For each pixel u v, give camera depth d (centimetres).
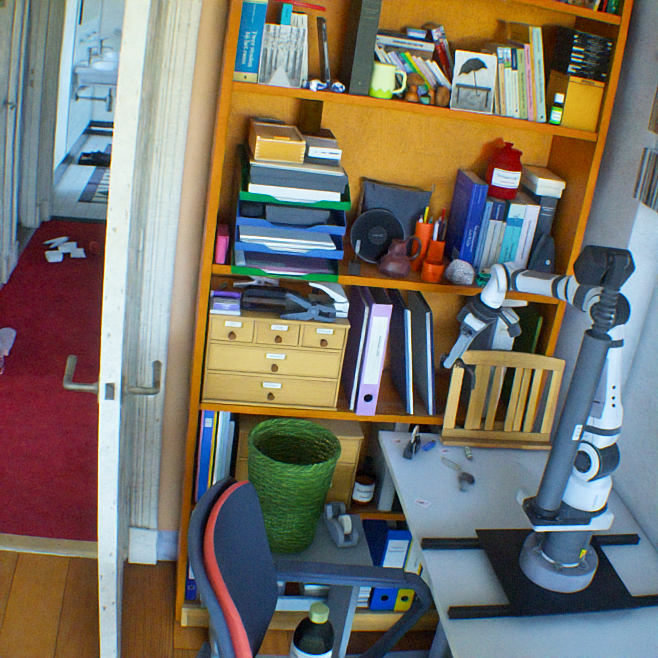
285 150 194.1
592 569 172.1
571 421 155.2
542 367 227.7
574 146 217.4
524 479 216.7
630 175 201.9
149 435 255.5
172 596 262.0
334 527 226.9
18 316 432.2
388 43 205.2
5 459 314.6
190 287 238.9
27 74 527.0
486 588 174.1
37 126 533.6
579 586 171.3
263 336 216.8
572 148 218.6
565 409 155.9
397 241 216.7
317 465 206.2
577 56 196.2
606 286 146.0
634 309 209.1
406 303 247.5
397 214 225.7
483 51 202.6
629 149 202.7
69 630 239.5
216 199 199.5
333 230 199.0
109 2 795.0
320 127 223.2
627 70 204.1
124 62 135.3
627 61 204.1
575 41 195.0
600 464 162.4
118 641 209.2
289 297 213.3
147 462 259.3
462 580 175.8
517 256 227.6
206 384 220.7
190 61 211.0
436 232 217.4
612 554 190.0
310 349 220.0
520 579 173.9
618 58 196.0
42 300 455.1
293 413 226.2
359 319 225.0
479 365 225.2
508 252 226.8
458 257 227.1
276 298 219.6
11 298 451.6
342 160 227.7
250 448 210.0
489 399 228.8
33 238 542.9
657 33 188.8
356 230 221.2
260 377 221.8
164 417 254.9
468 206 221.6
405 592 256.6
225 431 227.3
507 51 194.5
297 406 225.7
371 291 239.2
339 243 205.9
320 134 210.8
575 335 227.7
